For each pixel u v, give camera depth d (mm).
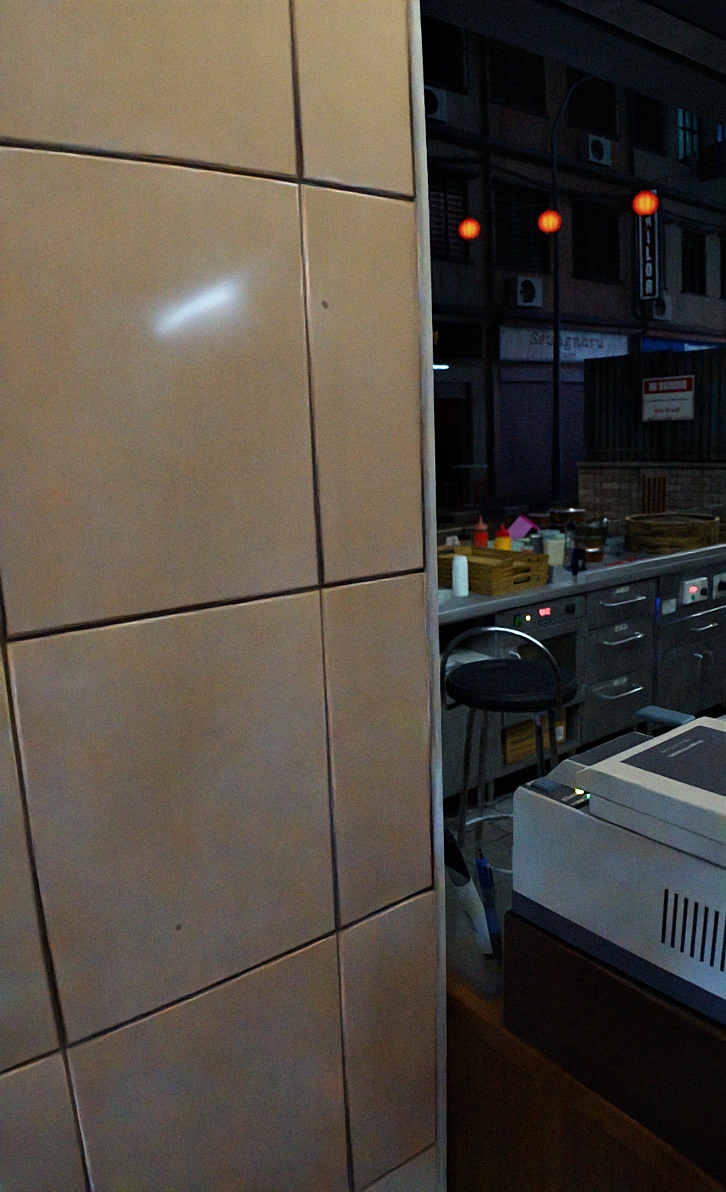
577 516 4094
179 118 445
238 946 543
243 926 543
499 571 3092
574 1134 583
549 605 3209
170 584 480
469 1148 695
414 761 614
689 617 3770
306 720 550
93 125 419
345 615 558
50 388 426
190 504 481
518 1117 634
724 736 575
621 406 8213
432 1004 661
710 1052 478
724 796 483
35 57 397
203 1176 551
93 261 430
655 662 3689
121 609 465
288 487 518
